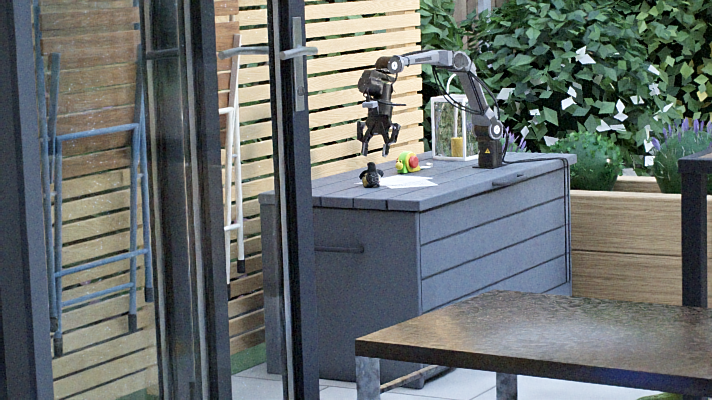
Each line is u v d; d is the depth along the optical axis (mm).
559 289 5897
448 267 5168
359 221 5070
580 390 4976
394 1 6107
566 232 5850
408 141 6280
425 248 5035
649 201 5941
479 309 3968
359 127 5299
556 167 5783
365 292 5094
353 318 5126
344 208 5092
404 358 3642
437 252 5102
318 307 5181
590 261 6079
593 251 6076
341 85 5813
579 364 3414
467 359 3556
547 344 3594
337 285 5138
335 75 5776
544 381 5094
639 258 5987
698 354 3460
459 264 5239
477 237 5330
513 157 5889
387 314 5067
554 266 5852
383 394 5009
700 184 4163
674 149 6042
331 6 5736
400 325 3827
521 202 5600
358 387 3718
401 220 5001
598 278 6073
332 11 5743
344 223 5096
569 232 5883
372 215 5046
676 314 3840
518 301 4042
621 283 6033
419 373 3895
